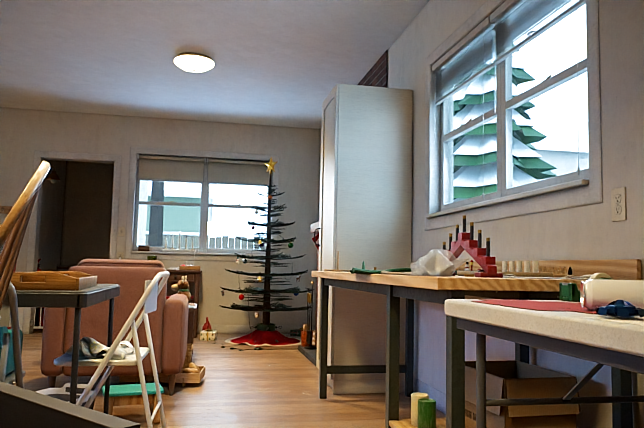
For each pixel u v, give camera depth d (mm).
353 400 3691
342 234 3962
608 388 2057
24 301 2053
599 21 2183
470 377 2198
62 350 3581
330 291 3966
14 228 1220
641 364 923
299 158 7520
